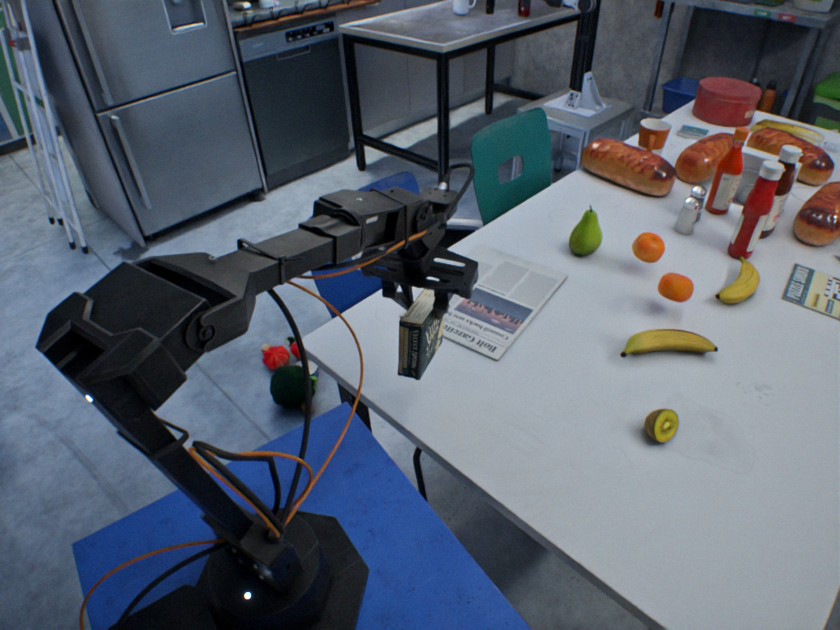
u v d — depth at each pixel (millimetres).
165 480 1577
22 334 2113
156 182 2436
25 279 2419
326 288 1245
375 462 758
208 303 329
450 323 968
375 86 3238
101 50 2018
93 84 2057
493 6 2712
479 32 2416
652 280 1057
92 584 625
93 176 2661
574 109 2488
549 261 1116
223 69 2423
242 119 2613
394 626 588
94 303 333
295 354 1901
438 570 637
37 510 1496
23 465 1619
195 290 365
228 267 377
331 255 462
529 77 4062
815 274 1049
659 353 901
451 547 659
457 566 640
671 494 699
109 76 2085
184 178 2526
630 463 739
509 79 4200
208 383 1880
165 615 549
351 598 605
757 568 615
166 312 321
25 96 2394
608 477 724
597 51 3576
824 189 1169
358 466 754
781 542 637
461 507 1490
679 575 615
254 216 2776
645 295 1021
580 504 695
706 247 1141
